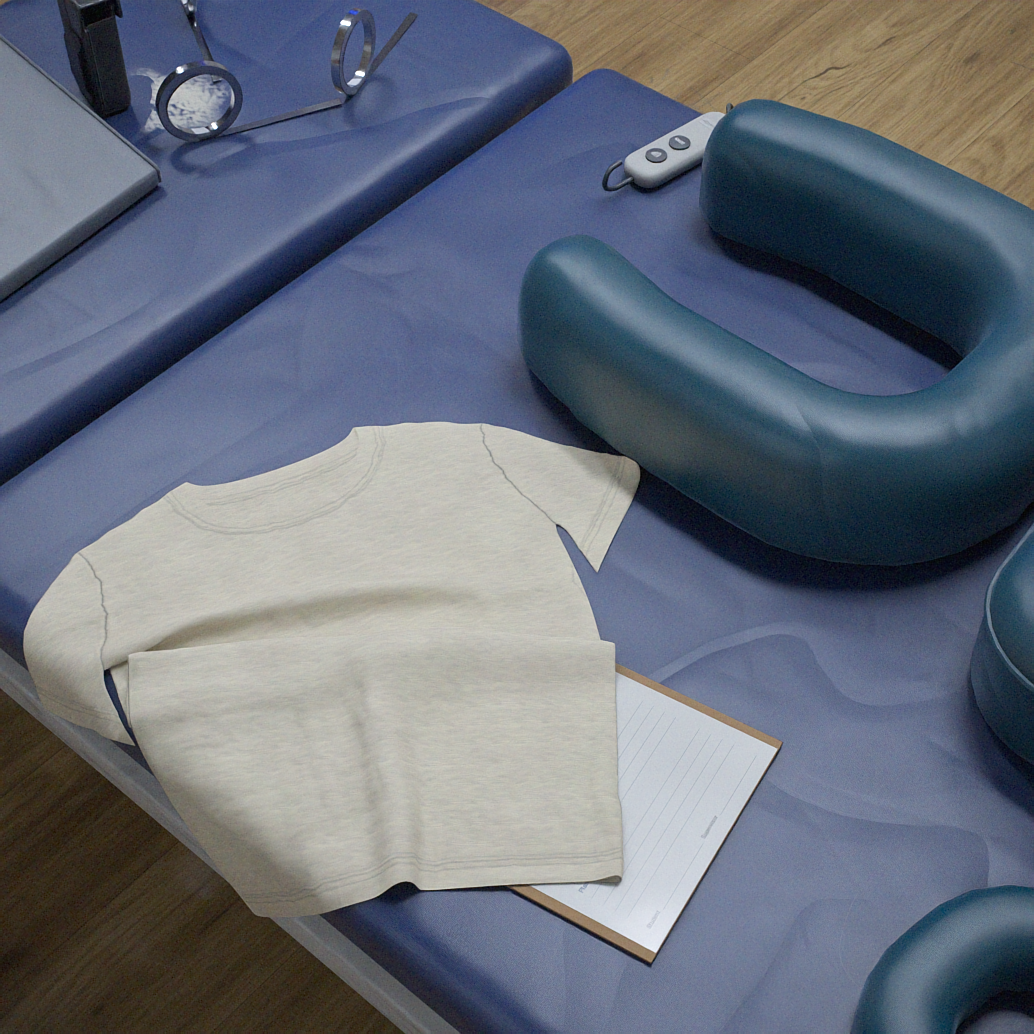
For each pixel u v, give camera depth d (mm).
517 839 1407
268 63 2096
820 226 1787
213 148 1992
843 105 2827
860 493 1508
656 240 1888
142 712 1487
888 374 1754
